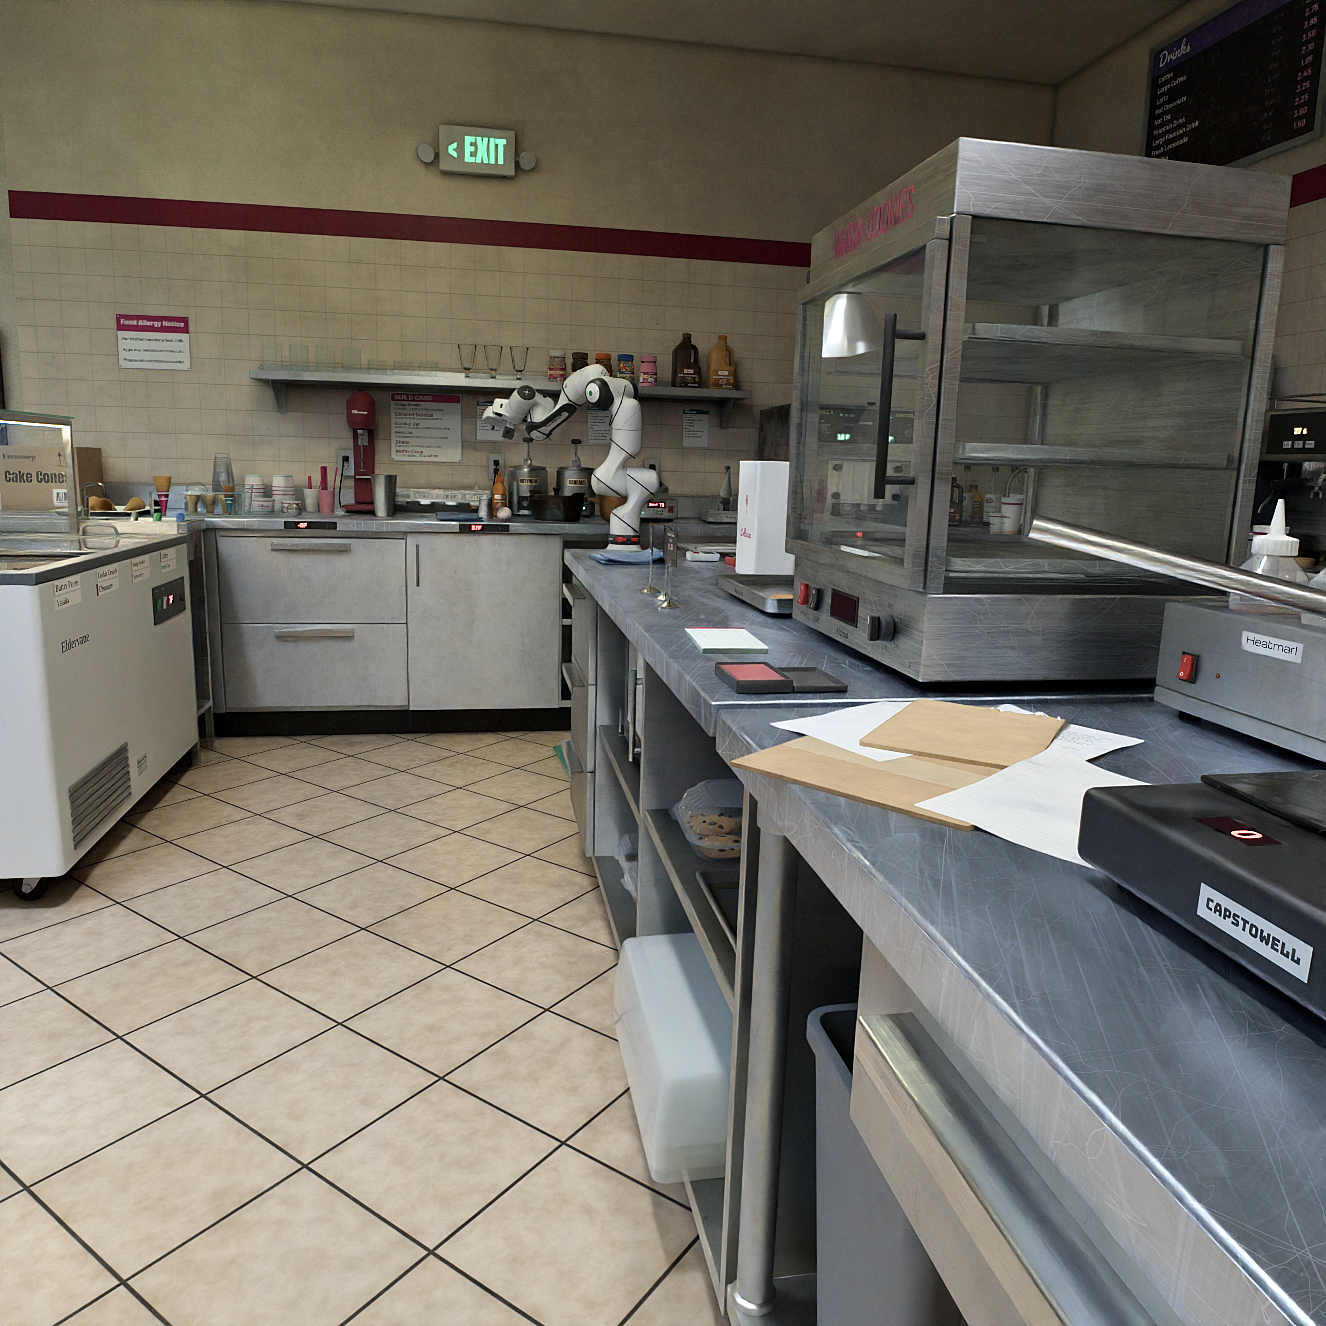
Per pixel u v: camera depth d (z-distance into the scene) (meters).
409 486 4.545
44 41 3.945
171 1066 1.831
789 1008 1.020
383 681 3.995
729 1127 1.145
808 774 0.778
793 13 4.076
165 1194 1.509
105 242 4.127
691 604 1.754
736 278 4.638
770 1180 1.046
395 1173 1.576
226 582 3.813
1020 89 4.712
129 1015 1.993
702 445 4.756
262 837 2.959
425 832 3.043
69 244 4.103
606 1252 1.429
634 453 3.557
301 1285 1.350
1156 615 1.115
